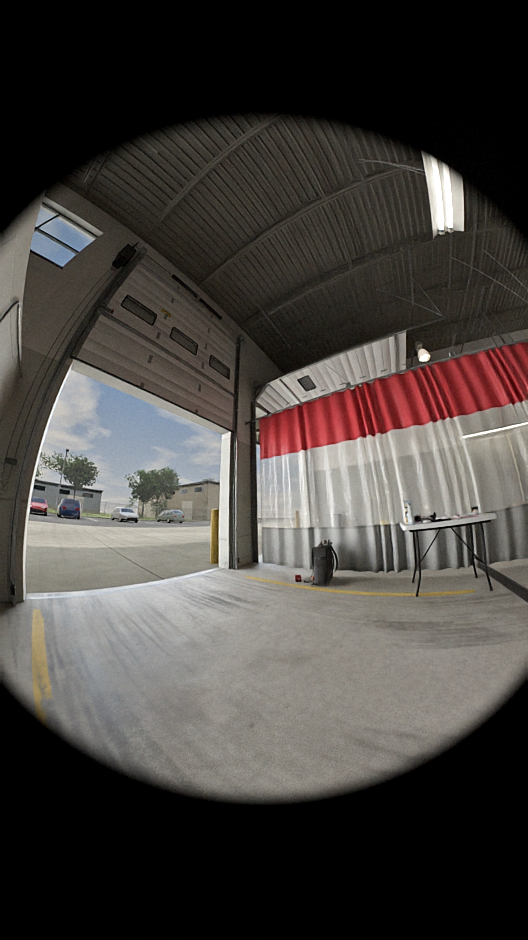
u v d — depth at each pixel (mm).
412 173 1173
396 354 3456
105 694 466
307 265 3329
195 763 260
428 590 1492
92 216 1555
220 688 672
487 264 2139
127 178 1320
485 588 1113
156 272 2683
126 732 315
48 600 1100
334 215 2258
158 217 1952
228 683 713
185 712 492
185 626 1272
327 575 2202
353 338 5310
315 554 2327
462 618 875
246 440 4265
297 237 2776
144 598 1688
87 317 1779
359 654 868
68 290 1526
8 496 1039
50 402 1454
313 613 1504
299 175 1648
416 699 432
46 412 1417
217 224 2471
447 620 927
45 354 1391
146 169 1269
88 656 676
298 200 2064
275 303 4333
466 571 1622
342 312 4448
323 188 1823
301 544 2993
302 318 4722
